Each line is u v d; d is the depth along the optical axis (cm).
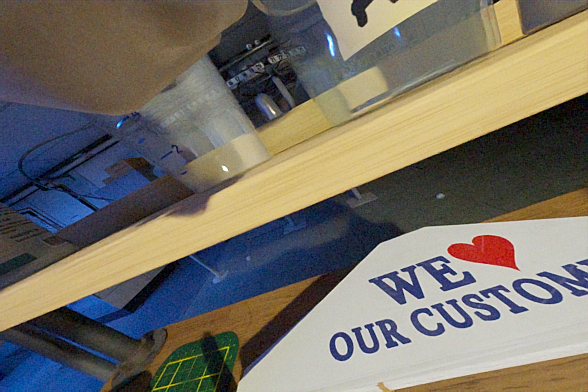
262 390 13.1
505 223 16.6
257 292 138.8
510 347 11.0
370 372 11.7
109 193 231.9
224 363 19.9
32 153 189.6
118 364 24.8
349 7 5.4
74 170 258.5
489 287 12.7
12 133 150.6
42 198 277.6
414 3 5.0
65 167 237.7
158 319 164.6
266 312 24.0
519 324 10.5
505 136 191.2
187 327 28.2
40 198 277.6
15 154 178.4
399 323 13.1
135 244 5.4
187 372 20.8
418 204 150.5
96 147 226.6
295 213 255.9
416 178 193.1
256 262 180.3
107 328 25.0
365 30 5.6
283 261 161.3
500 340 10.5
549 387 10.2
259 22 159.5
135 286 213.4
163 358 24.6
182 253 5.5
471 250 15.7
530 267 12.7
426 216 133.3
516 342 10.6
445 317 12.3
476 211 117.0
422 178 187.4
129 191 231.0
